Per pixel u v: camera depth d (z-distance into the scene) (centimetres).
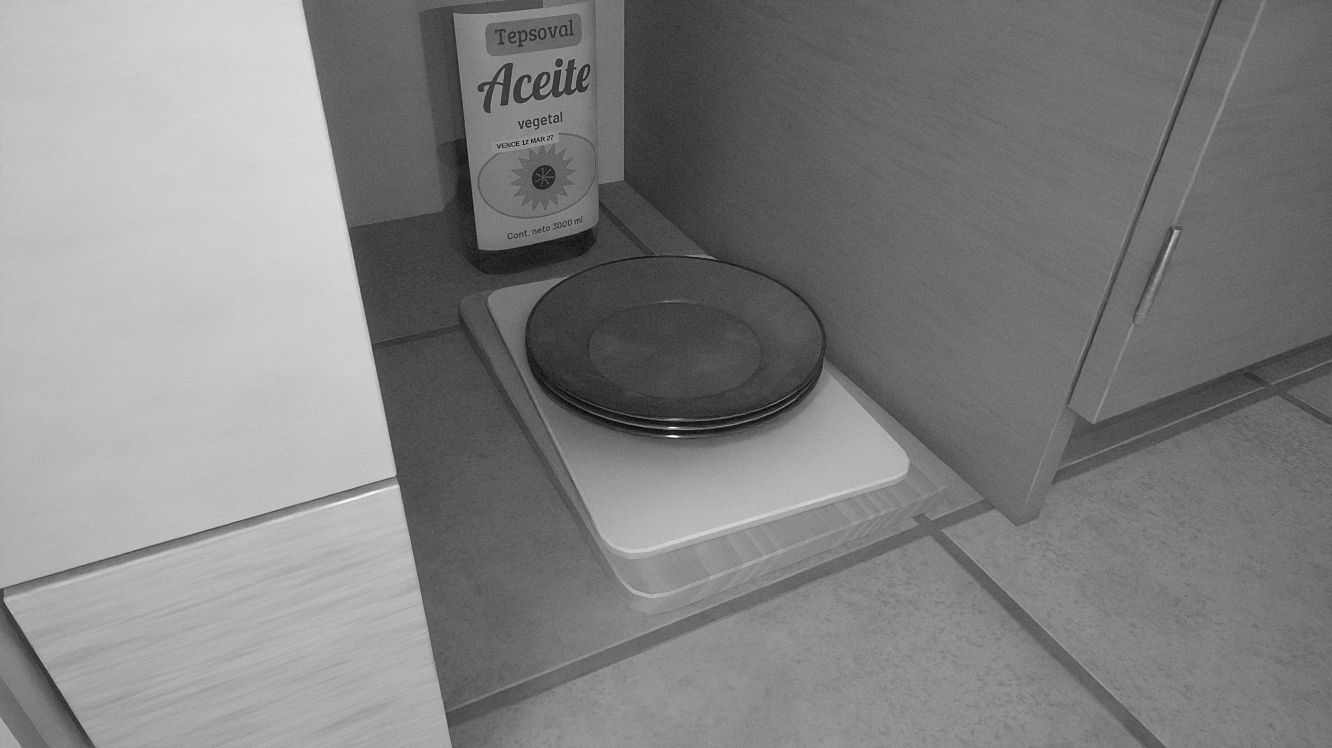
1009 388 50.0
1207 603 47.9
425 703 30.8
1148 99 38.3
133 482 21.2
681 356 58.6
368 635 27.7
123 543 22.0
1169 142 38.1
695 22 71.2
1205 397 63.6
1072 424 48.5
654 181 85.6
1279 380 65.7
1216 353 47.7
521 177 69.8
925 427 57.6
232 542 23.5
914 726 41.3
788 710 41.8
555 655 44.0
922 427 57.9
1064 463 57.2
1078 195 42.7
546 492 53.5
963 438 54.5
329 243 20.3
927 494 52.1
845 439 54.7
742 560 47.4
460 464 55.4
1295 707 42.8
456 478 54.3
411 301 71.3
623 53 84.9
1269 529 52.8
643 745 40.1
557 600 46.8
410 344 66.2
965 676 43.7
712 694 42.4
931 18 48.4
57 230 17.6
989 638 45.6
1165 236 39.4
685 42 73.4
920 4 48.9
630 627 45.5
